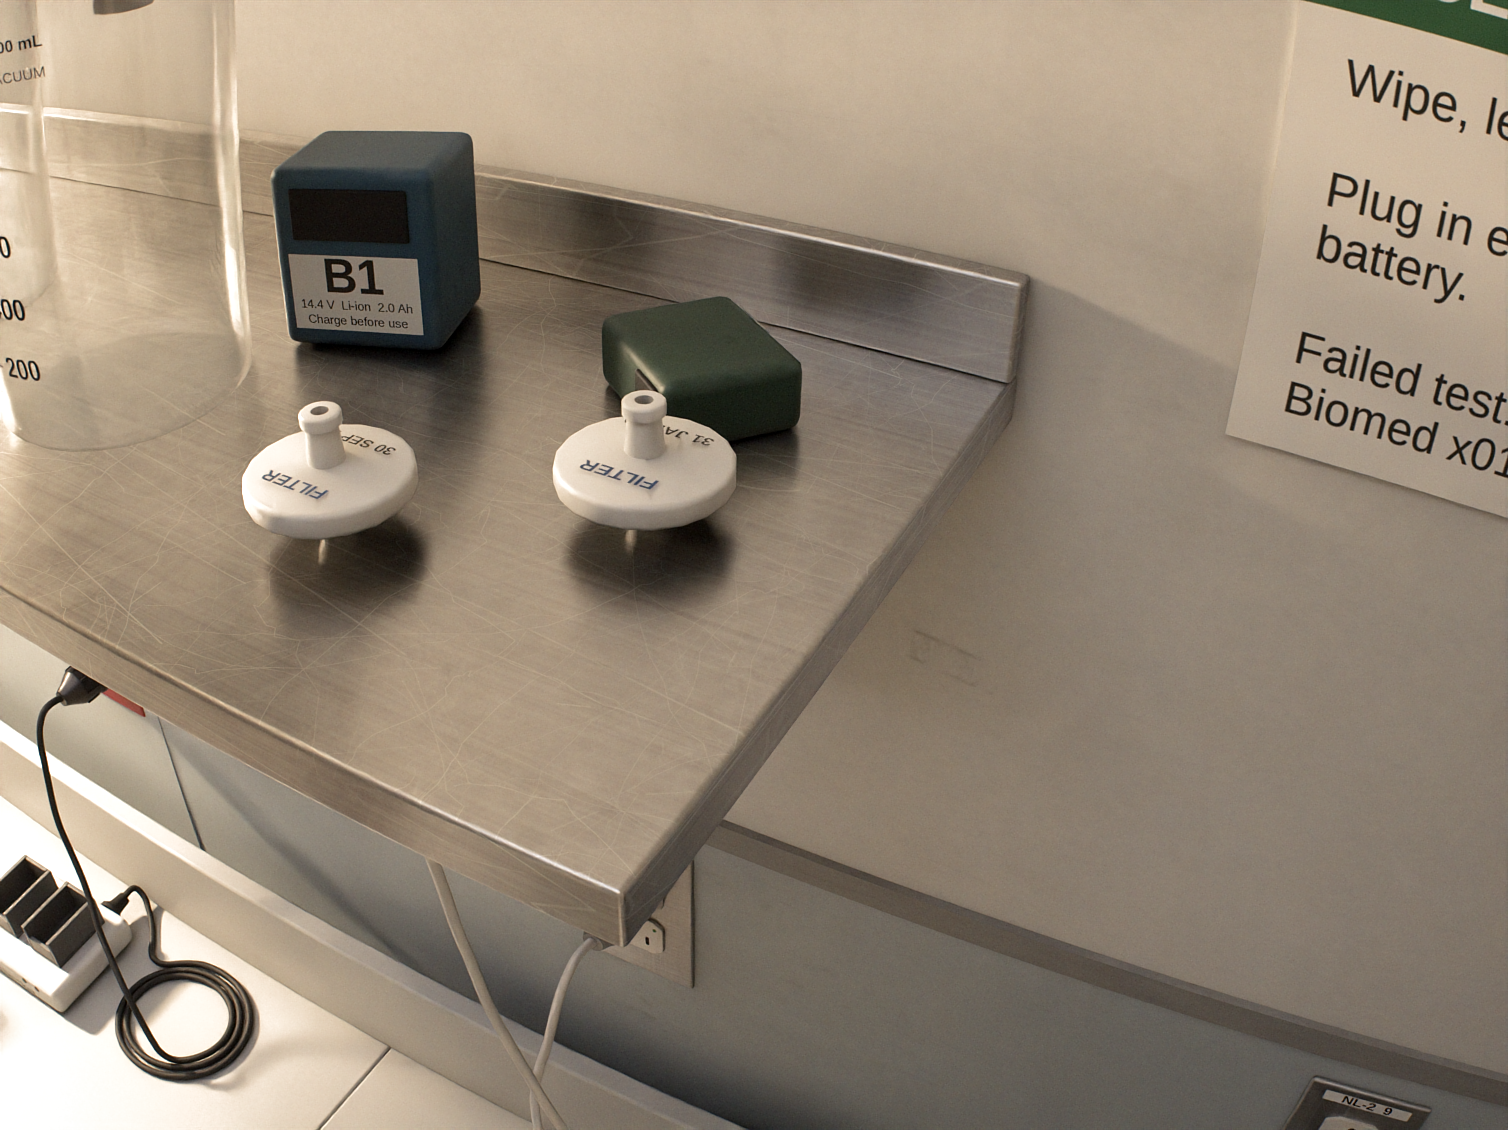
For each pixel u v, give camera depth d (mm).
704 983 779
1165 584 510
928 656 582
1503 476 419
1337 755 509
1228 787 541
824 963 718
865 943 693
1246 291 440
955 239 483
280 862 966
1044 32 428
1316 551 473
